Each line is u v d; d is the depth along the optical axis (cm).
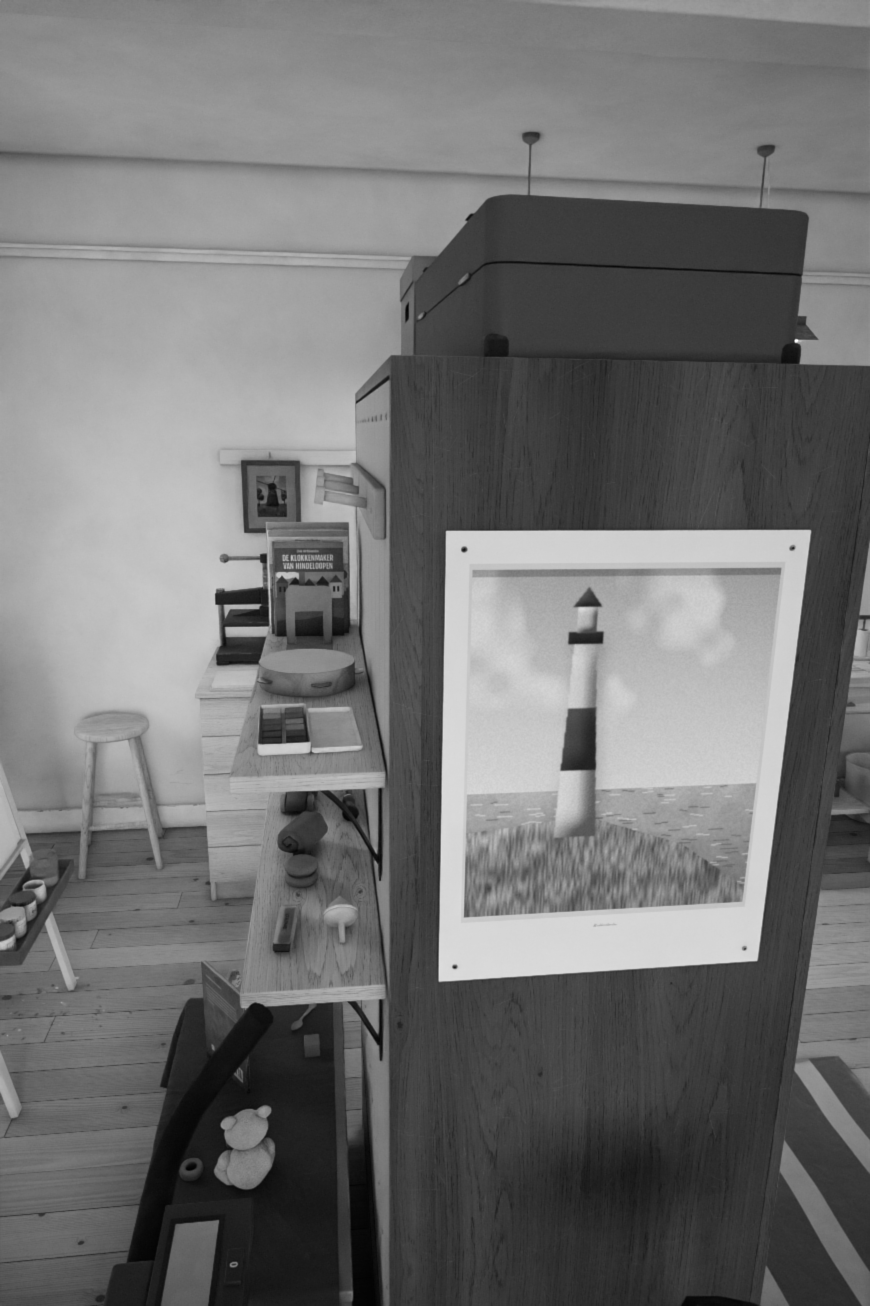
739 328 98.1
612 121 280.6
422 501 91.8
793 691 102.7
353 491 137.1
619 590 96.3
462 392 89.4
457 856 102.3
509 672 97.2
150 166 326.6
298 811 162.6
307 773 103.7
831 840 388.5
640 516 95.0
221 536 364.8
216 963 294.0
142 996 276.4
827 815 107.9
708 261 95.6
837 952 304.2
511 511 93.2
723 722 102.0
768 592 98.5
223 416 352.6
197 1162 159.1
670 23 163.7
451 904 103.9
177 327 342.1
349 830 155.1
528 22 164.0
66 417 345.6
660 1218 121.3
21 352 337.6
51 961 293.9
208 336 344.3
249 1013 87.2
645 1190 119.7
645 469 93.7
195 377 347.6
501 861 103.2
